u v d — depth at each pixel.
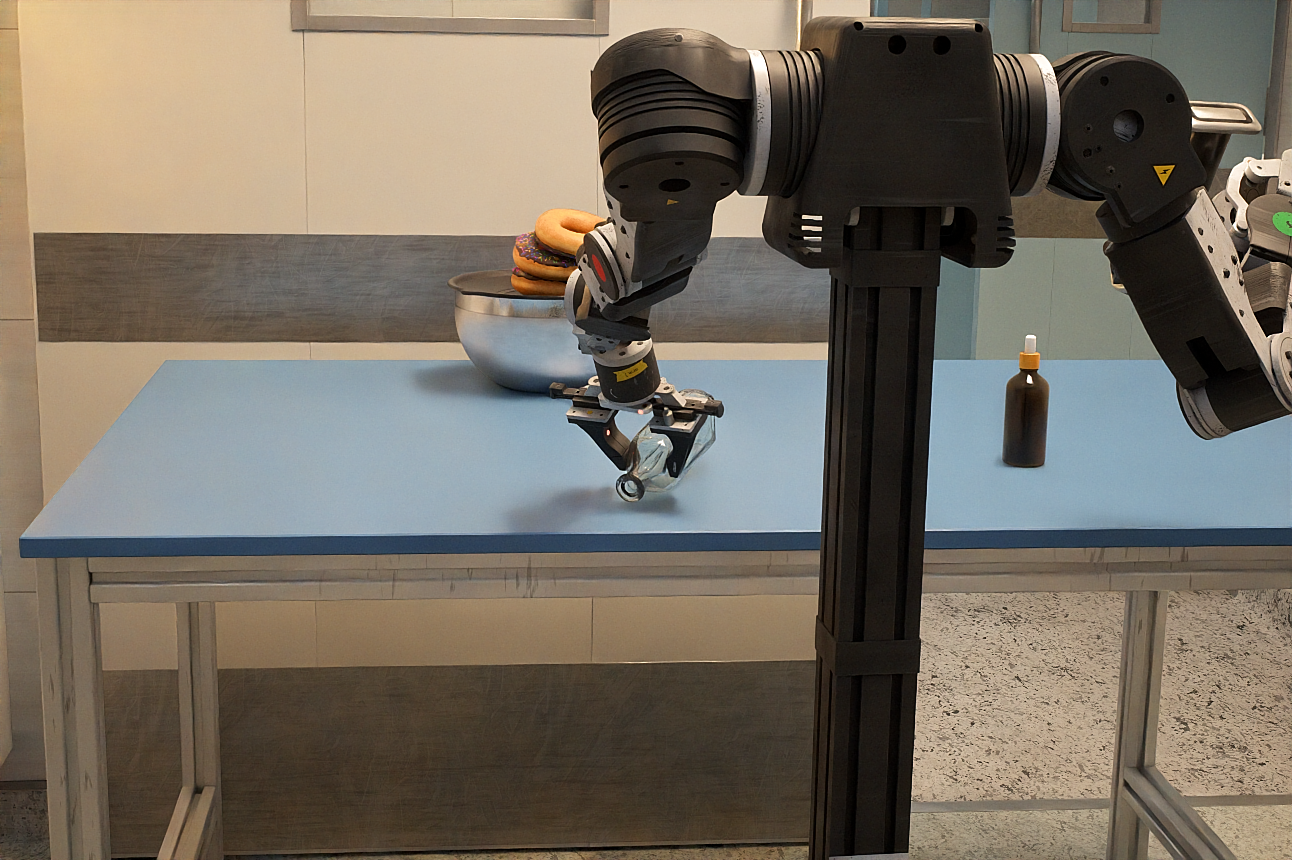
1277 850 2.918
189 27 2.557
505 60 2.605
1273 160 1.494
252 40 2.568
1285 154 1.488
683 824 2.873
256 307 2.646
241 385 2.308
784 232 1.295
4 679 2.762
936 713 3.460
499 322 2.229
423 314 2.669
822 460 1.980
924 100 1.250
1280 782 3.176
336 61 2.584
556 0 2.650
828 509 1.386
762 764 2.864
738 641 2.819
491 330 2.237
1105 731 3.388
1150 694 2.635
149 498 1.783
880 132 1.250
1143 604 2.605
